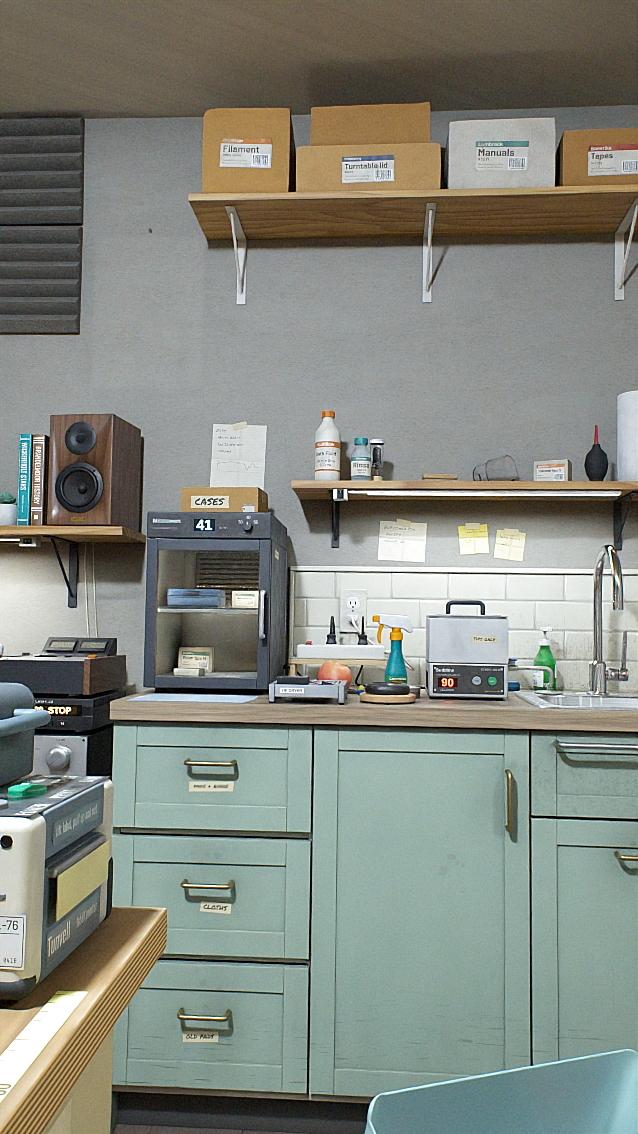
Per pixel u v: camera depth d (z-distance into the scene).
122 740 1.886
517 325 2.446
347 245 2.491
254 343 2.492
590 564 2.396
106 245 2.537
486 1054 1.806
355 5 2.079
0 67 2.337
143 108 2.505
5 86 2.418
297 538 2.452
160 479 2.488
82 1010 0.449
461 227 2.415
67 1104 0.453
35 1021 0.436
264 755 1.870
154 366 2.507
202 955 1.869
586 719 1.806
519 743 1.831
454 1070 1.808
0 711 0.536
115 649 2.314
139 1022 1.855
